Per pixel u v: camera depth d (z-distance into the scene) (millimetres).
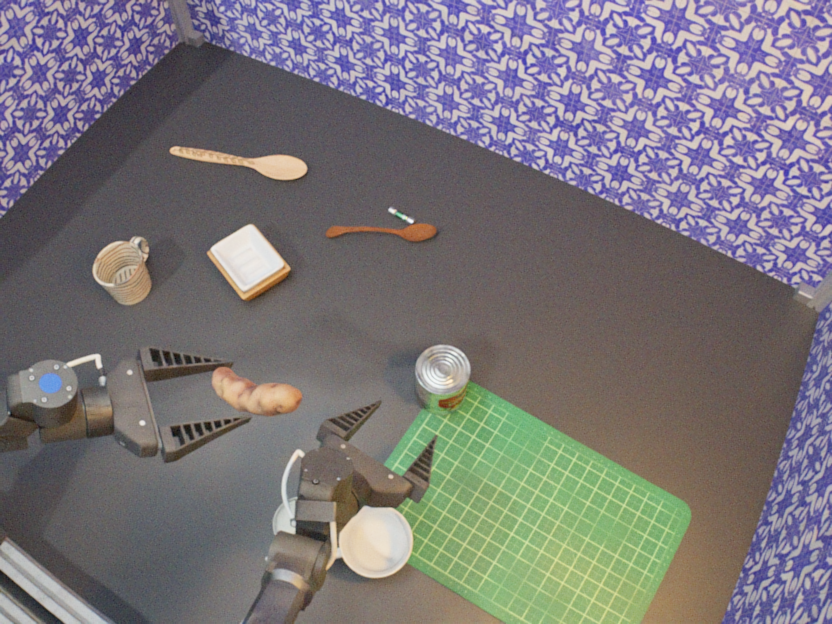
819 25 818
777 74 915
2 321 1191
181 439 789
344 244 1269
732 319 1192
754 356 1156
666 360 1153
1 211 1305
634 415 1105
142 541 1003
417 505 1034
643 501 1032
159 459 1069
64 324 1188
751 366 1146
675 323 1188
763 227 1158
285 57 1469
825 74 869
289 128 1413
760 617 820
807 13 815
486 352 1162
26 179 1331
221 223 1294
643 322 1190
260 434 1092
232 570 985
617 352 1161
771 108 965
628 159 1210
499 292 1219
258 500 1039
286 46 1437
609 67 1073
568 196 1325
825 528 771
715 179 1136
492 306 1205
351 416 937
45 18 1180
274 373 1144
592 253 1260
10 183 1295
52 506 1026
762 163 1054
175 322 1190
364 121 1421
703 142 1089
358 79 1411
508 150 1357
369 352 1163
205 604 959
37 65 1219
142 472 1058
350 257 1255
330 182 1341
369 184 1338
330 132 1406
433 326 1187
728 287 1225
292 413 1109
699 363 1150
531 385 1133
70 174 1362
